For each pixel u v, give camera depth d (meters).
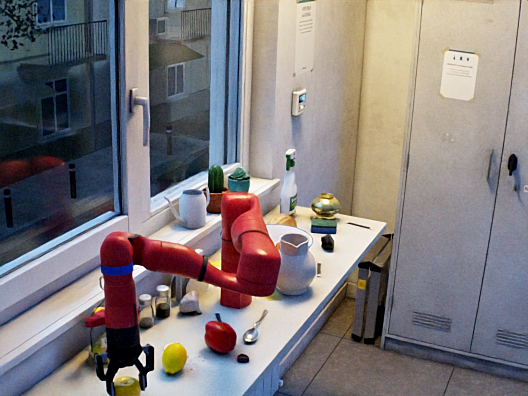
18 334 1.561
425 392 3.133
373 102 3.634
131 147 1.941
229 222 1.898
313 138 3.080
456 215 3.111
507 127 2.895
